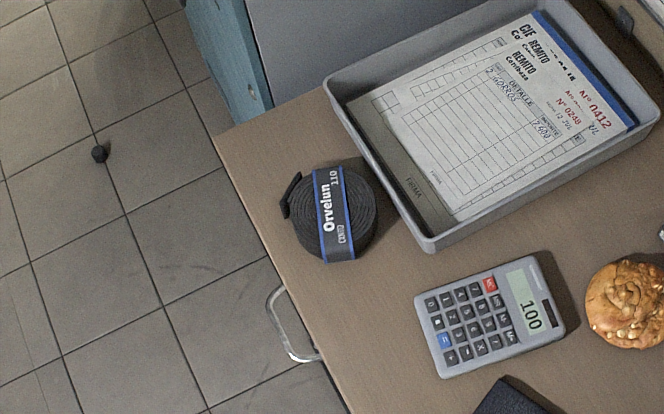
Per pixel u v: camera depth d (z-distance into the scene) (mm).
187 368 1715
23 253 1875
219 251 1829
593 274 940
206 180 1913
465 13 1056
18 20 2214
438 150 1009
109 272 1832
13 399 1716
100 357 1743
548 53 1060
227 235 1845
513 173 986
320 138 1056
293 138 1060
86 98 2058
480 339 904
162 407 1681
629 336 890
